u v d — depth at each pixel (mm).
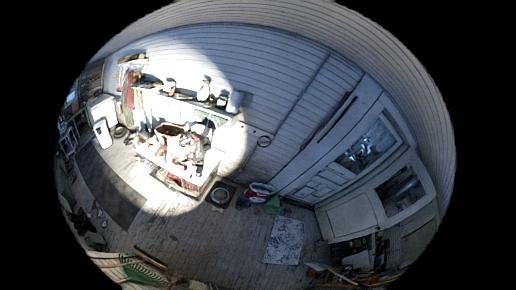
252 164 1565
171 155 1154
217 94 995
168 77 885
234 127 1230
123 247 493
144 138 1309
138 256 517
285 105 948
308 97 844
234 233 1353
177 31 401
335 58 509
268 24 363
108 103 1010
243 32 488
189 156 1255
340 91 711
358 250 1341
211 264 913
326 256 1324
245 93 864
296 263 1167
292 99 894
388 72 227
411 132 558
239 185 1959
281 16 202
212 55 697
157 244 829
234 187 1883
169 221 1136
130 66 653
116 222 685
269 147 1315
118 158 1290
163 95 889
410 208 484
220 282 722
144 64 687
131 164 1377
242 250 1195
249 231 1440
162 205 1242
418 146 581
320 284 729
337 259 1272
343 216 1447
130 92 928
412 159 617
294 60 636
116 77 730
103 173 958
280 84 824
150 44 457
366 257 856
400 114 537
